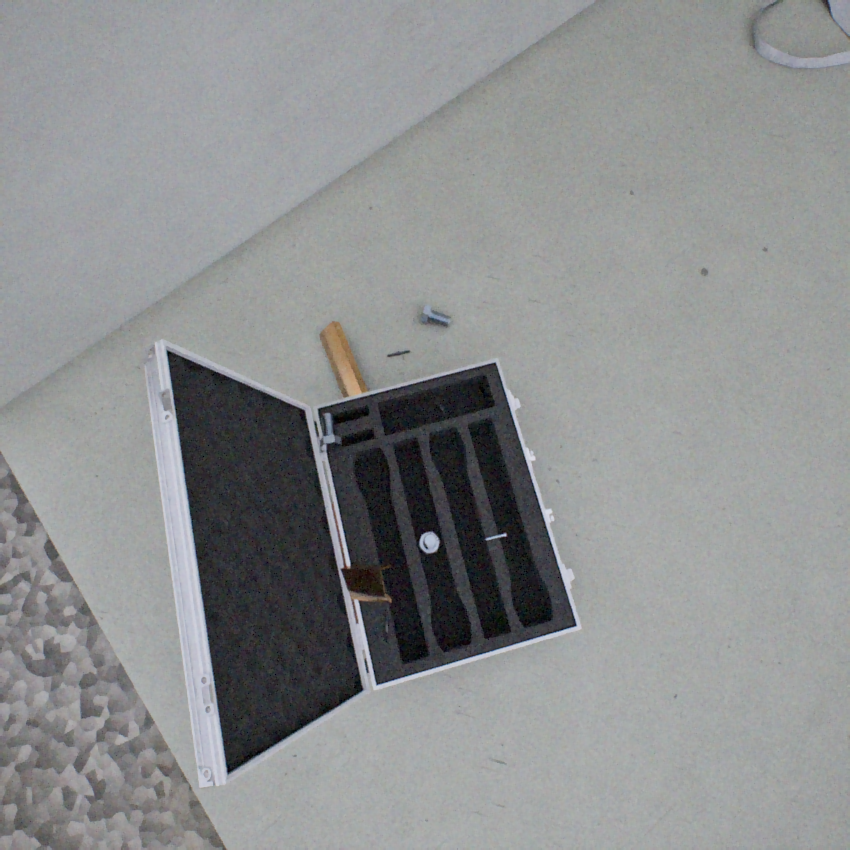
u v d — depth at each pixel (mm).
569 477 896
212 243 963
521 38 1091
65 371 948
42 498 891
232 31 704
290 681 598
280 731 561
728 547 866
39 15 562
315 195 1037
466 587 769
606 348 954
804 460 901
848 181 1040
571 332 962
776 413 922
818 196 1031
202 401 608
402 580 817
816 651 826
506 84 1102
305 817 772
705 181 1041
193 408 594
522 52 1123
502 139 1068
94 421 924
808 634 832
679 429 916
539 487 892
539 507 806
